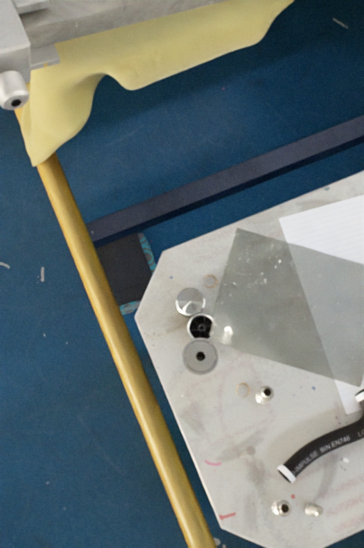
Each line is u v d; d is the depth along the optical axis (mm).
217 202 2054
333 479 1031
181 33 1208
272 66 2166
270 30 2197
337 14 2214
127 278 1970
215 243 1119
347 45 2187
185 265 1109
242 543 1822
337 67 2168
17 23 821
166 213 1410
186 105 2130
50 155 1393
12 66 838
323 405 1058
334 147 1450
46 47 889
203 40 1224
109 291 1331
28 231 2025
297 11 2215
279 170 1442
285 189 2066
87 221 2034
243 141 2103
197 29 1212
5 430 1886
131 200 2052
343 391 1063
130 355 1295
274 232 1124
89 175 2070
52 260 2004
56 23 858
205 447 1040
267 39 2189
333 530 1014
